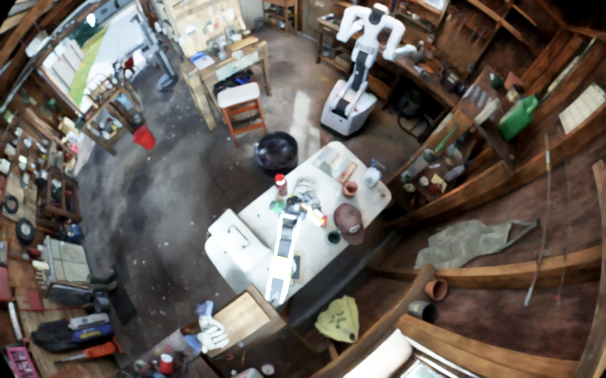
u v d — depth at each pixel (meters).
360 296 1.411
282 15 2.820
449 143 0.771
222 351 0.763
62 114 1.964
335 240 1.162
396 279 1.161
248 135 2.288
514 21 0.655
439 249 0.895
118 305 1.417
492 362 0.169
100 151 2.189
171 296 1.584
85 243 1.625
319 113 2.443
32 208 0.810
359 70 1.753
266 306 0.879
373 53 1.455
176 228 1.853
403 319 0.616
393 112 2.527
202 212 1.934
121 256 1.660
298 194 0.856
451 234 0.941
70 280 0.990
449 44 1.542
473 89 0.721
